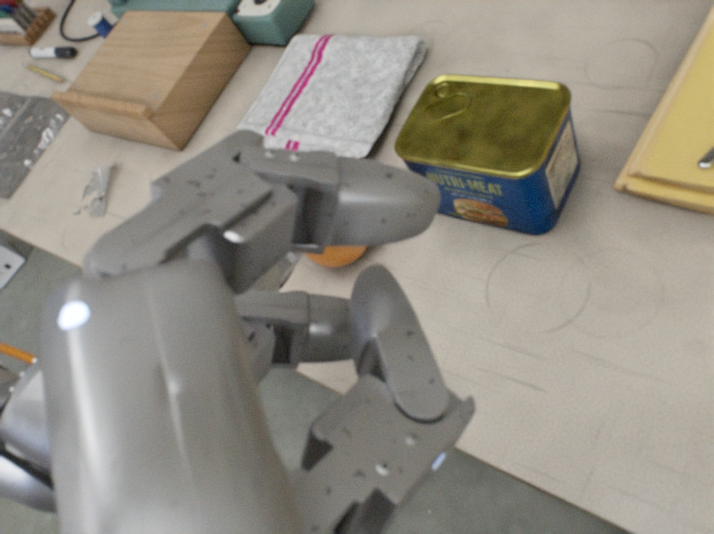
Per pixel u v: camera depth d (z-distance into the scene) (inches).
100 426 3.83
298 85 27.09
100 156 32.70
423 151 18.30
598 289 17.40
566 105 16.77
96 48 39.43
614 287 17.23
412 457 5.30
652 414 15.26
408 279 20.37
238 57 30.81
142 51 31.19
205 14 30.20
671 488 14.33
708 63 18.03
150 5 33.48
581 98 20.90
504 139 17.20
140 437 3.85
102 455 3.75
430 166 18.21
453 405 5.94
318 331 7.73
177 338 4.31
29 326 87.29
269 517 4.00
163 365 4.16
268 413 62.65
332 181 6.02
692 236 16.98
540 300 18.00
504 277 18.87
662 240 17.29
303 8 29.77
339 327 7.81
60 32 42.68
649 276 16.96
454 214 20.41
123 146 32.19
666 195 17.23
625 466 14.96
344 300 8.06
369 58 25.81
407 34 26.57
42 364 4.53
